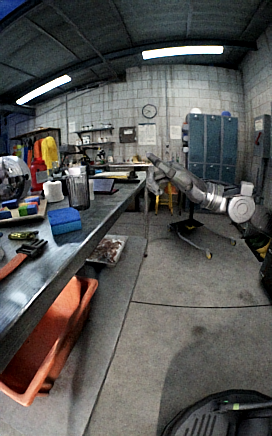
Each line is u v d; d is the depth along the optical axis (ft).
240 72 7.037
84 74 8.596
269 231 1.012
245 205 0.999
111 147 10.721
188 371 2.100
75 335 2.046
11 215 1.288
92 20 3.757
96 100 9.865
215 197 1.063
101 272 3.868
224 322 2.996
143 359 2.432
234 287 3.980
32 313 0.525
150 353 2.548
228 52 5.990
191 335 2.840
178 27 4.486
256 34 3.754
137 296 4.047
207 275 4.618
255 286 3.846
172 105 9.073
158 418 1.344
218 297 3.743
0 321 0.415
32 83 7.766
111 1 2.767
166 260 5.508
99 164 10.284
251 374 1.704
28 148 10.967
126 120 10.039
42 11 2.591
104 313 2.731
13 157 1.792
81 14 3.276
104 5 2.995
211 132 7.952
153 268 5.135
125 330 3.086
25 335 0.465
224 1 2.303
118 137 10.568
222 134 7.835
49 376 1.316
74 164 10.501
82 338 2.208
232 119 7.370
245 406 0.799
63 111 10.561
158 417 1.361
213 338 2.675
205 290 4.049
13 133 12.022
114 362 2.377
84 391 1.383
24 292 0.571
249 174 8.583
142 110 9.468
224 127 7.662
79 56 6.338
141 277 4.754
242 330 2.681
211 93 8.181
